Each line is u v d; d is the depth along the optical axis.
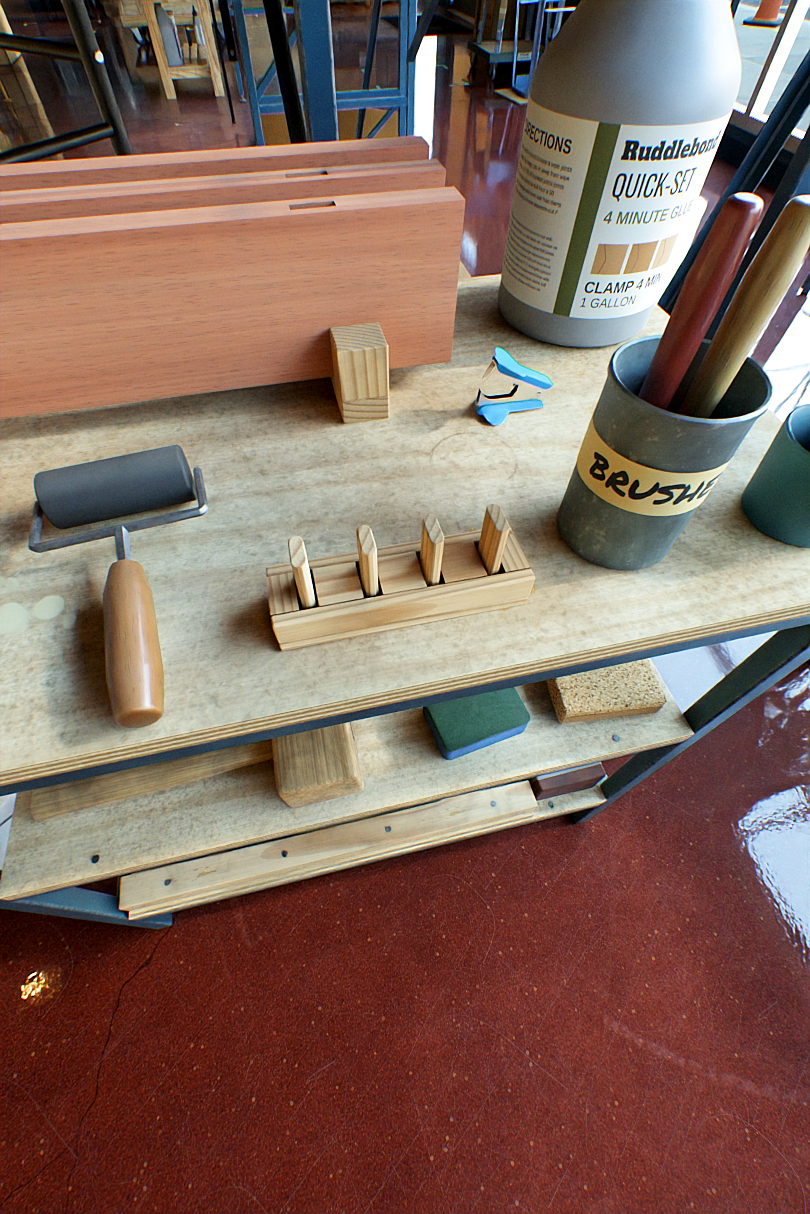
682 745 0.575
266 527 0.349
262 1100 0.701
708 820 0.906
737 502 0.362
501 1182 0.657
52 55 0.799
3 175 0.365
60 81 4.029
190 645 0.296
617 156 0.360
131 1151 0.674
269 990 0.770
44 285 0.324
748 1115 0.692
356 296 0.371
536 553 0.335
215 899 0.701
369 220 0.335
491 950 0.798
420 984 0.774
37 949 0.800
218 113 3.502
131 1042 0.736
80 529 0.348
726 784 0.942
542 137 0.381
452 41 4.925
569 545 0.335
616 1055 0.727
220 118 3.432
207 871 0.663
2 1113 0.694
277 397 0.434
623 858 0.872
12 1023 0.748
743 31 5.201
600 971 0.783
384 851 0.706
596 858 0.872
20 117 3.452
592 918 0.822
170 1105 0.699
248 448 0.396
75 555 0.335
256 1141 0.679
